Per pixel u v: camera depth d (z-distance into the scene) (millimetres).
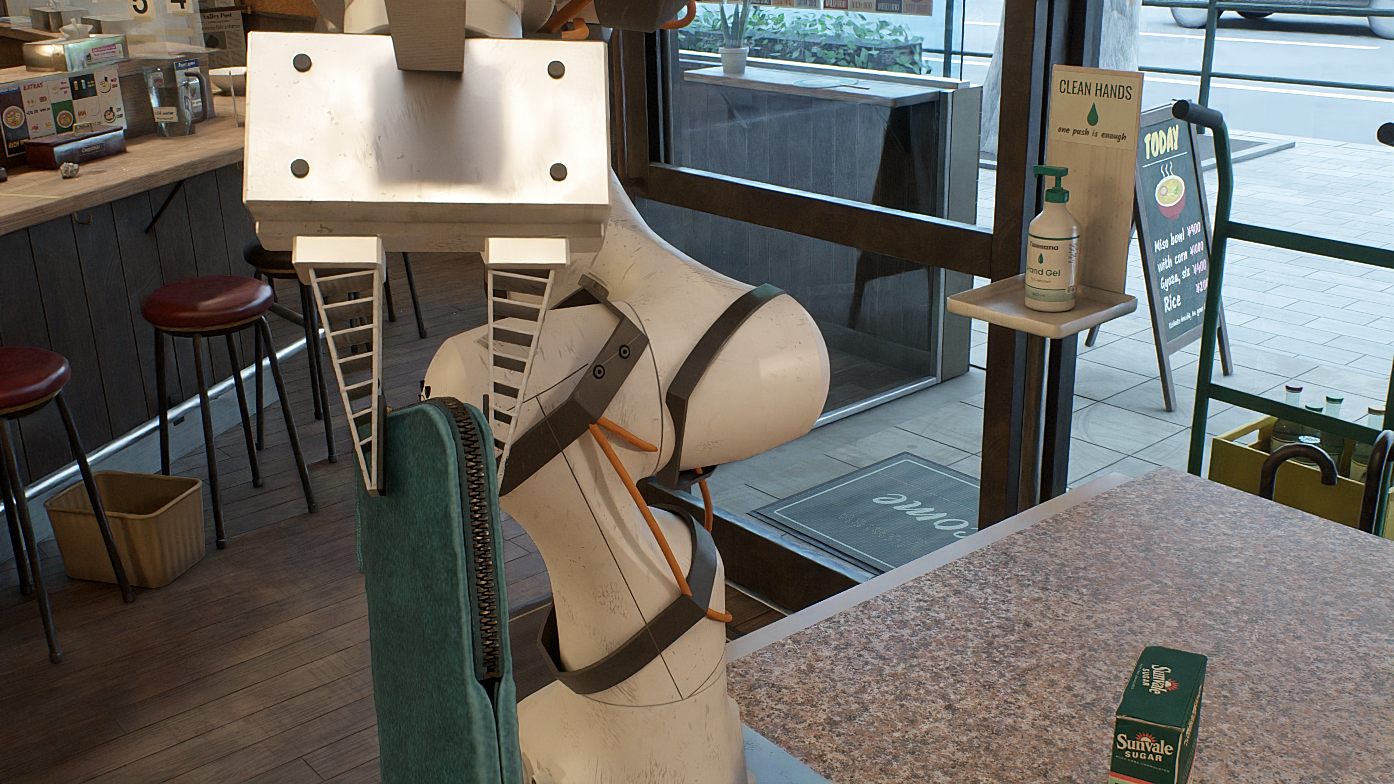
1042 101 2237
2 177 3193
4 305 3290
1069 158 2014
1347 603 1262
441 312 5261
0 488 3073
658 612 839
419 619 447
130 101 3728
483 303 5362
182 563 3259
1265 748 1056
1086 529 1417
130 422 3742
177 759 2565
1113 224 1985
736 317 818
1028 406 2045
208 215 3987
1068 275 1965
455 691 429
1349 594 1277
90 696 2777
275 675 2832
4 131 3317
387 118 463
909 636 1225
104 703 2751
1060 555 1364
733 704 959
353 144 459
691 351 800
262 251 3734
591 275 884
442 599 433
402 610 460
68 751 2600
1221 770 1032
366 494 485
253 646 2944
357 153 459
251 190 451
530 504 801
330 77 464
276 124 457
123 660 2905
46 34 4528
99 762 2564
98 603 3144
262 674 2837
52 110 3457
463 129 466
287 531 3474
